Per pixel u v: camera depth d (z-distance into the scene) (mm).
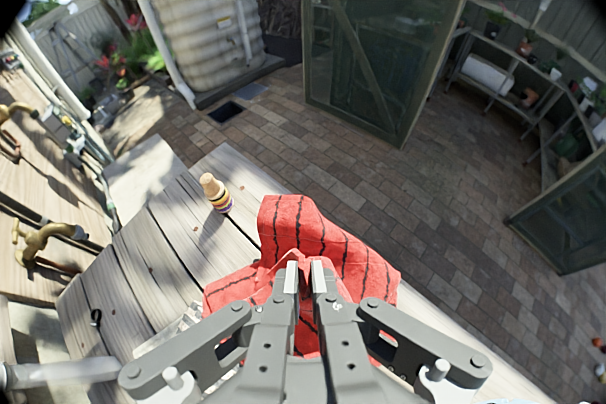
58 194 420
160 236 285
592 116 644
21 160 287
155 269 260
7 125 249
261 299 188
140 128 1675
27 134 346
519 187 1320
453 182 1320
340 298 90
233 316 76
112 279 248
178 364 52
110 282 246
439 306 943
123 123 1760
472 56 1612
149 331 218
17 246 193
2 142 220
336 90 1456
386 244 1114
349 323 68
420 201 1243
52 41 1390
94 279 245
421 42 808
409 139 1512
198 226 293
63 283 275
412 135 1541
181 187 328
